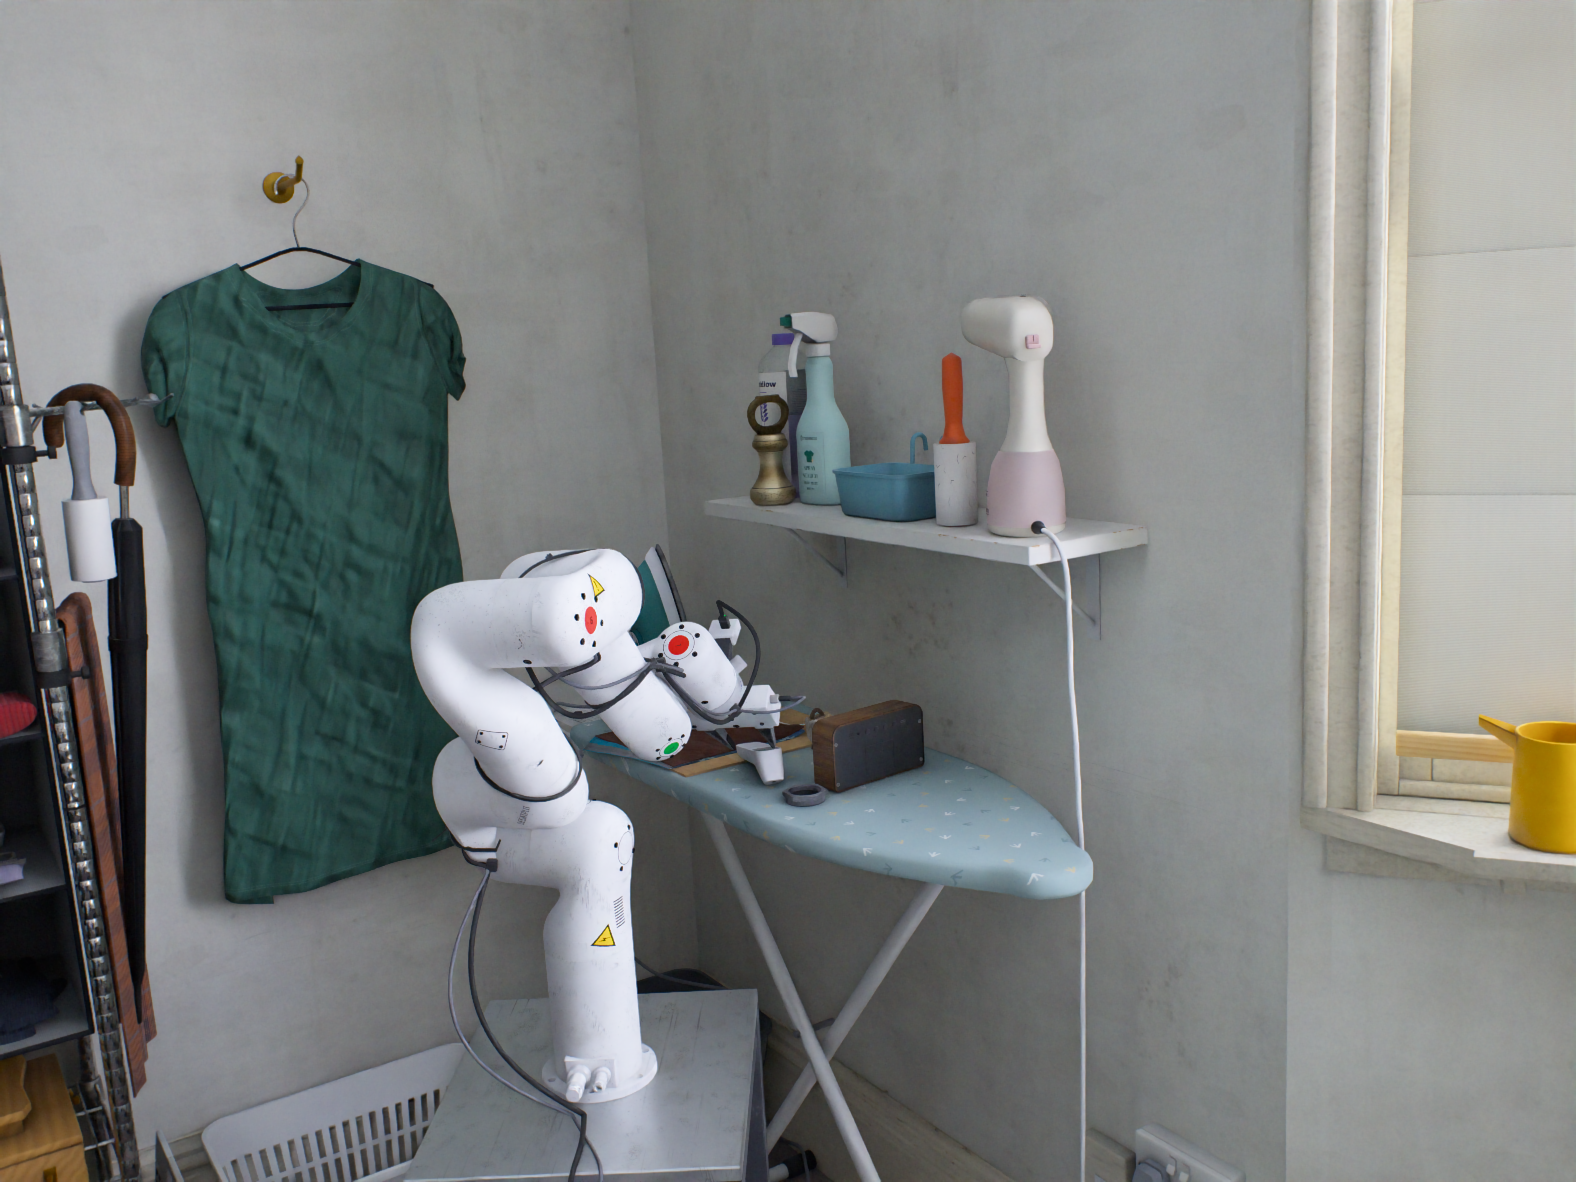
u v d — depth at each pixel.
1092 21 1.646
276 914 2.380
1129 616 1.737
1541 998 1.512
